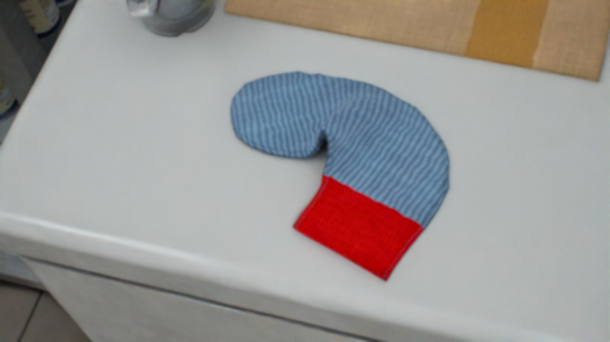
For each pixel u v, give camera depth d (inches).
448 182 23.80
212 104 26.15
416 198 23.52
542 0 26.44
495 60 25.57
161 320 28.40
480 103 25.04
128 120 26.23
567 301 21.83
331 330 24.91
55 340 60.12
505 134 24.43
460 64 25.80
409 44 26.22
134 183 25.09
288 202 24.18
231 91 26.31
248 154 25.12
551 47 25.54
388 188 23.79
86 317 30.59
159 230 24.23
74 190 25.22
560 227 22.84
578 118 24.40
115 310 28.92
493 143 24.33
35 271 27.96
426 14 26.71
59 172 25.59
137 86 26.83
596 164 23.63
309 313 23.57
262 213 24.11
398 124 24.67
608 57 25.29
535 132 24.35
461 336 22.05
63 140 26.15
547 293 22.00
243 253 23.57
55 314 61.10
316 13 27.25
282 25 27.34
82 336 60.03
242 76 26.54
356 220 23.41
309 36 27.00
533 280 22.21
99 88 26.97
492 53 25.69
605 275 22.05
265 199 24.32
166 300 26.58
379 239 23.06
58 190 25.29
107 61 27.47
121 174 25.30
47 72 27.56
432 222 23.35
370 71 26.06
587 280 22.04
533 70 25.38
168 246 23.95
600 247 22.43
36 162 25.87
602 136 24.03
